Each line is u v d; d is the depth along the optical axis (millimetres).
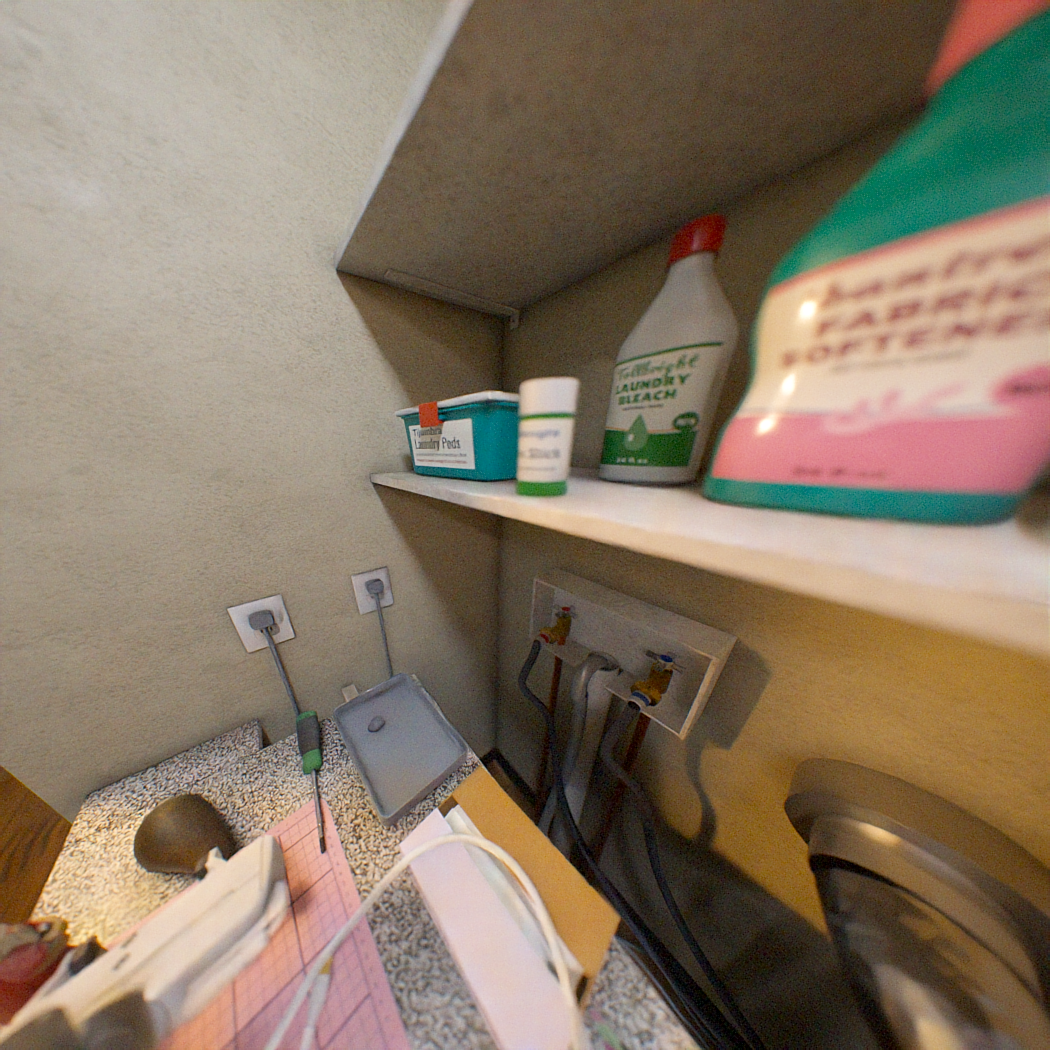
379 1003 242
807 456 154
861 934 226
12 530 294
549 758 808
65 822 948
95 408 299
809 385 150
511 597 747
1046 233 100
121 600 358
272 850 261
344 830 354
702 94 192
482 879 285
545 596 596
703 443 268
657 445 269
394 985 252
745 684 384
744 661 378
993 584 85
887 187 122
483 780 368
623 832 649
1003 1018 184
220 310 327
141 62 253
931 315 120
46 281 261
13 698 332
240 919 213
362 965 260
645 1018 234
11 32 220
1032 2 96
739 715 400
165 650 400
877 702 296
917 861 249
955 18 160
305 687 543
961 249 111
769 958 459
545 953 250
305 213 341
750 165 244
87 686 365
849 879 252
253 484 397
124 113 257
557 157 233
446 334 482
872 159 223
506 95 190
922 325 122
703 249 225
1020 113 101
